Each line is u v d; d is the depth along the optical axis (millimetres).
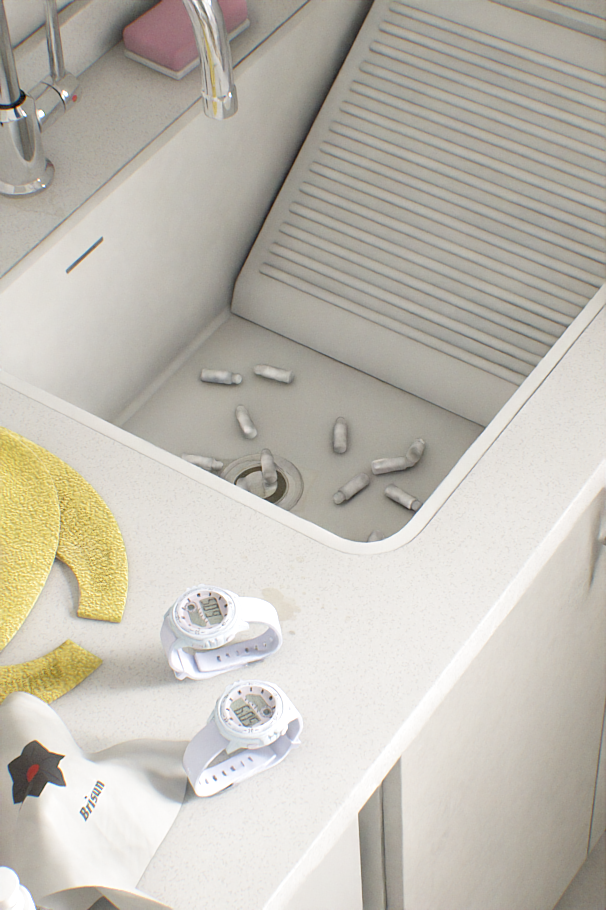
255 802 1187
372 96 1773
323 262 1760
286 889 1157
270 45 1706
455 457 1671
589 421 1386
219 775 1194
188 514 1345
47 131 1638
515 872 1804
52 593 1303
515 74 1725
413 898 1548
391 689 1239
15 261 1529
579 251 1671
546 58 1718
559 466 1359
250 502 1351
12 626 1280
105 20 1686
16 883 981
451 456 1672
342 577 1301
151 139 1623
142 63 1692
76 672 1254
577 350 1434
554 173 1699
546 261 1679
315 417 1710
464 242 1715
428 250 1726
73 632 1281
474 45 1751
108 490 1363
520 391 1410
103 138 1627
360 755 1206
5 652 1272
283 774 1199
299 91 1771
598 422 1385
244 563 1313
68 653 1265
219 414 1718
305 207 1774
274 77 1725
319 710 1230
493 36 1743
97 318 1632
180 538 1331
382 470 1656
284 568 1309
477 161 1723
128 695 1245
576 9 1723
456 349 1692
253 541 1326
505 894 1806
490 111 1726
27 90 1632
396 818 1441
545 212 1689
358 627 1273
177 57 1659
